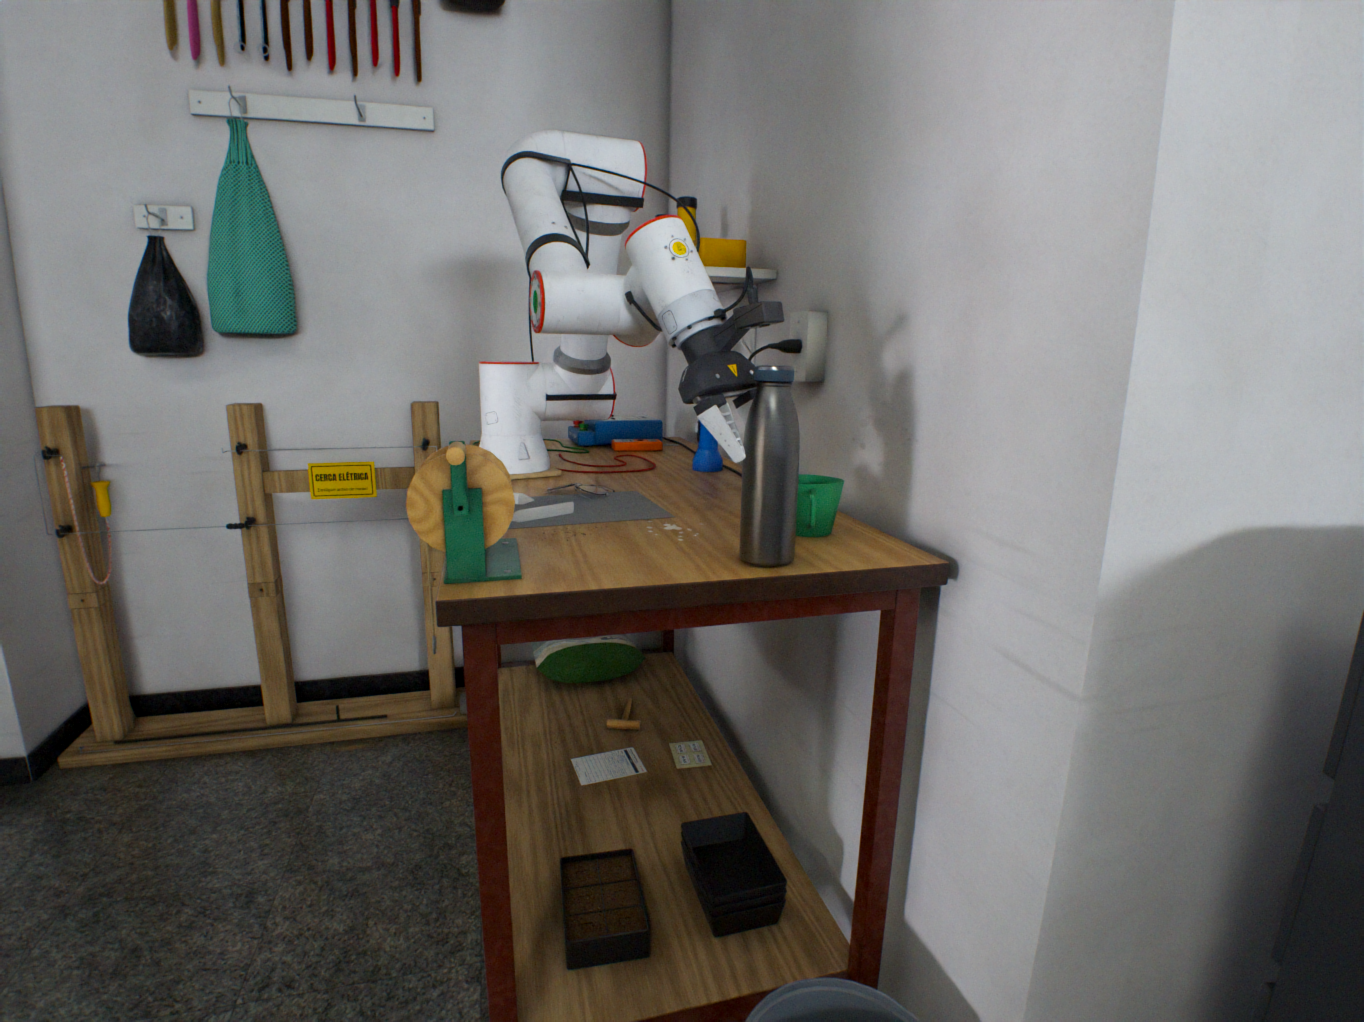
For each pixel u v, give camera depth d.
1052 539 0.717
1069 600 0.698
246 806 1.675
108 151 1.749
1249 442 0.677
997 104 0.761
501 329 2.111
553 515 1.048
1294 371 0.674
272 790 1.741
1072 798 0.716
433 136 1.949
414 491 0.722
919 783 0.969
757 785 1.606
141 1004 1.141
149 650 2.032
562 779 1.496
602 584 0.752
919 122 0.902
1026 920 0.769
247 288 1.787
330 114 1.854
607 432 1.813
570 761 1.563
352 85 1.868
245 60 1.788
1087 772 0.714
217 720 1.996
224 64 1.777
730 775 1.522
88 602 1.782
